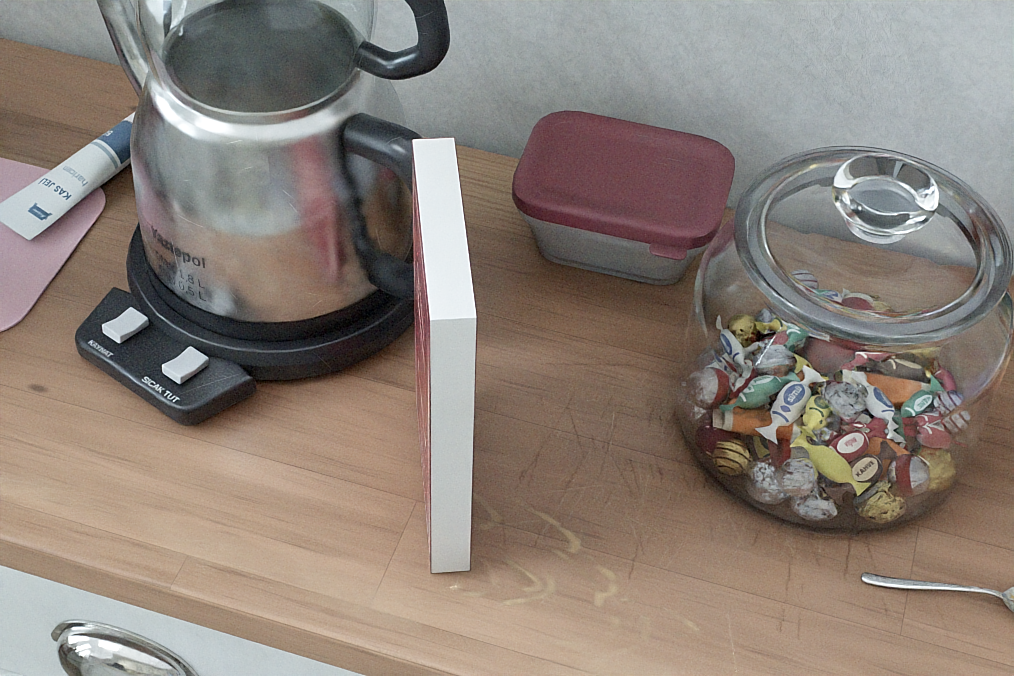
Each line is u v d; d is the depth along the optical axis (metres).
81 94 1.159
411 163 0.864
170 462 0.931
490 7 1.058
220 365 0.956
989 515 0.924
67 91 1.161
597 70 1.068
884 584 0.886
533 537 0.903
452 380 0.764
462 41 1.086
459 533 0.858
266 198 0.887
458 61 1.099
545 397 0.975
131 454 0.934
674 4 1.011
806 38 0.999
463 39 1.084
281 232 0.900
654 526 0.911
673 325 1.020
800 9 0.985
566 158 1.034
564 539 0.903
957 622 0.874
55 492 0.914
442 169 0.802
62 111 1.145
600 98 1.084
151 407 0.959
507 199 1.097
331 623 0.860
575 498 0.923
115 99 1.156
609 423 0.962
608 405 0.972
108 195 1.086
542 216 1.003
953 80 0.988
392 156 0.867
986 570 0.898
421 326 0.822
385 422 0.957
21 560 0.901
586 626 0.864
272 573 0.881
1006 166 1.021
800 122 1.046
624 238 0.997
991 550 0.907
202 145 0.878
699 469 0.940
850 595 0.883
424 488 0.904
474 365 0.758
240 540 0.895
